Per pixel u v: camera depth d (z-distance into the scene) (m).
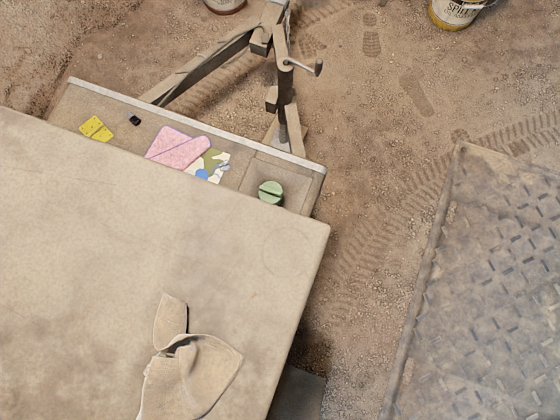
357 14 2.457
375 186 2.223
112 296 0.690
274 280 0.700
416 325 2.061
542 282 2.118
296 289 0.697
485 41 2.429
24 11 2.171
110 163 0.741
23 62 2.192
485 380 2.009
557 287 2.111
